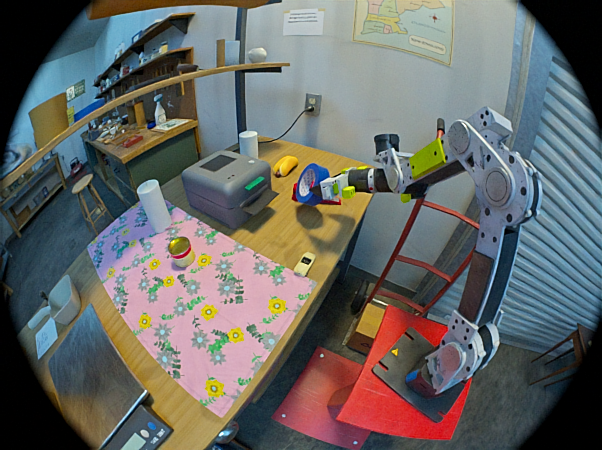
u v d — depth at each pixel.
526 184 0.124
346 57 0.764
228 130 1.353
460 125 0.200
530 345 0.877
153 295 0.435
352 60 0.762
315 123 1.050
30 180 1.250
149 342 0.346
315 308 1.214
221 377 0.328
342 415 0.266
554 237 0.544
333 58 0.792
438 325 0.393
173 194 0.740
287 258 0.562
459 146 0.211
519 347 0.926
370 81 0.791
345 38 0.701
